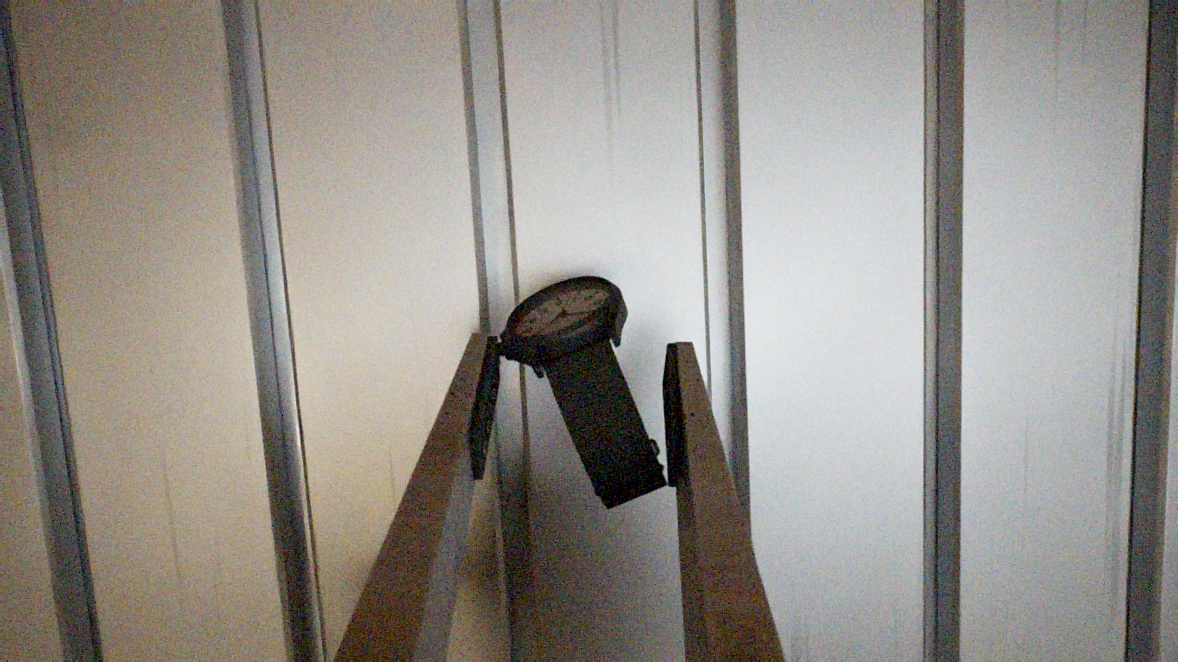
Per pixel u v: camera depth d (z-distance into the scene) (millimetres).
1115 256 209
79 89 191
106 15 190
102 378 201
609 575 214
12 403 200
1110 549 220
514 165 199
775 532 215
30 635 208
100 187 195
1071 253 209
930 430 226
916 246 206
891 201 205
